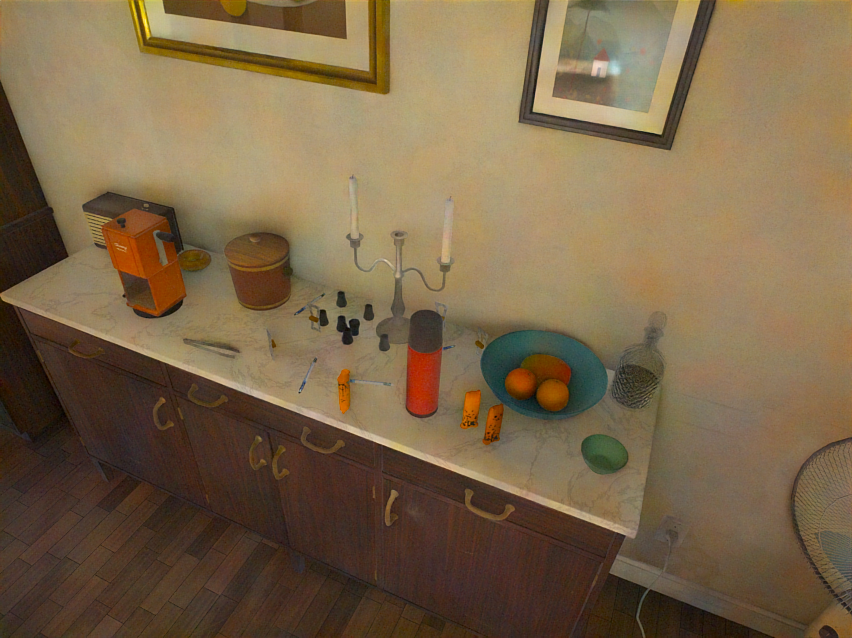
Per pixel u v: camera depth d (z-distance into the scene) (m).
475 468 1.221
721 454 1.531
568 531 1.222
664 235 1.266
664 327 1.391
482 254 1.483
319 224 1.647
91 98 1.730
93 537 1.988
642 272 1.335
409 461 1.309
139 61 1.579
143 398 1.656
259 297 1.589
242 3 1.347
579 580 1.304
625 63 1.102
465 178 1.383
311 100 1.432
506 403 1.278
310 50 1.344
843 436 1.359
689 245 1.256
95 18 1.557
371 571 1.685
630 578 1.948
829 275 1.173
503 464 1.233
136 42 1.547
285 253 1.563
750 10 0.985
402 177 1.451
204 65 1.501
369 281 1.692
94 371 1.687
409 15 1.222
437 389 1.294
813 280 1.191
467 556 1.434
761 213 1.160
